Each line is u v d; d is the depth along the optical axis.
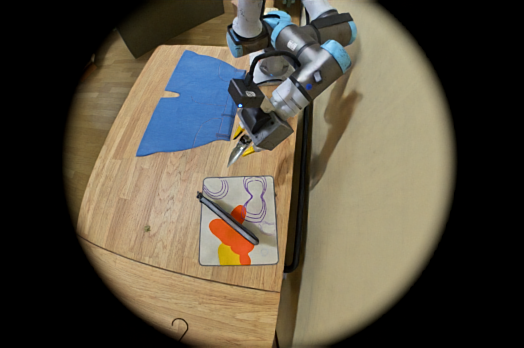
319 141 0.623
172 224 0.498
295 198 0.914
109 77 1.911
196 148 0.587
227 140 0.595
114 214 0.503
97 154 1.533
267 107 0.297
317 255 0.467
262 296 0.434
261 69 0.682
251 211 0.514
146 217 0.503
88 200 0.515
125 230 0.487
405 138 0.210
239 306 0.424
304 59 0.284
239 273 0.455
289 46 0.301
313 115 0.772
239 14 0.425
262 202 0.523
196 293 0.433
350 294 0.268
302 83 0.285
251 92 0.249
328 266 0.383
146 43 1.961
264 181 0.546
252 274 0.454
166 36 2.075
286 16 0.517
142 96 0.670
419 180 0.178
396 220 0.205
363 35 0.349
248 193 0.533
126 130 0.612
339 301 0.297
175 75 0.702
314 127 0.725
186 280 0.445
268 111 0.310
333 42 0.258
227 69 0.713
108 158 0.571
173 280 0.443
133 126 0.618
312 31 0.302
